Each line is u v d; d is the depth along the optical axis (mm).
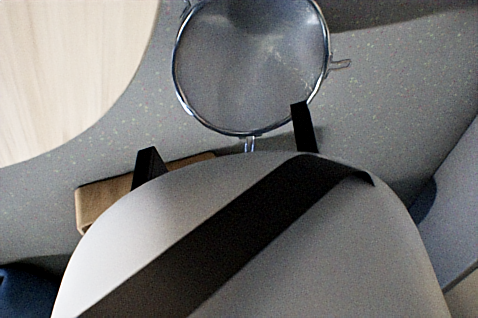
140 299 54
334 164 76
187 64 235
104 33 50
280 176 73
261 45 263
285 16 250
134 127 292
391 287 65
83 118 67
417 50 305
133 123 289
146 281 56
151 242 72
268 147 353
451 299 524
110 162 316
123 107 275
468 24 297
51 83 58
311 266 64
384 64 307
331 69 232
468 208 428
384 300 63
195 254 59
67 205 345
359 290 62
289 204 66
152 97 274
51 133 71
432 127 395
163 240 72
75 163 307
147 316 51
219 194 75
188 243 61
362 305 61
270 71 283
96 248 80
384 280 65
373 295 63
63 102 63
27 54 53
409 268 70
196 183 79
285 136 347
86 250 83
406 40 293
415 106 360
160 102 280
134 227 77
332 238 68
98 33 50
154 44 242
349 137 373
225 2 233
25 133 70
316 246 66
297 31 239
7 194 315
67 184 324
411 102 354
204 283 55
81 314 53
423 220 509
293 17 234
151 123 294
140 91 268
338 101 328
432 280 73
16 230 355
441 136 413
